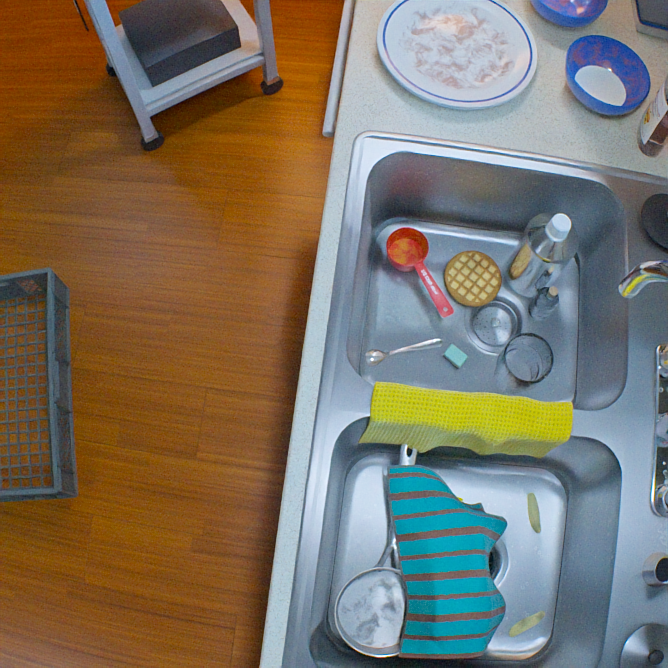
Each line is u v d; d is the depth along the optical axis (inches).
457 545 40.31
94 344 78.00
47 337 78.08
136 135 85.77
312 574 36.75
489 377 47.94
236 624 69.31
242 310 79.07
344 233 42.25
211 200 82.97
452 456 45.75
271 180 83.66
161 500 73.08
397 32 45.76
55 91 88.19
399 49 45.36
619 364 40.99
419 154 44.07
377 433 41.80
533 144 44.26
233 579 70.71
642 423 38.93
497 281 49.41
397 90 45.40
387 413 39.01
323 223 42.65
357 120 44.71
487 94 44.21
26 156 85.28
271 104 86.81
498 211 48.65
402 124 44.62
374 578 44.01
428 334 48.83
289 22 90.79
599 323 45.24
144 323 78.69
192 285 79.94
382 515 45.35
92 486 73.42
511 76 44.69
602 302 45.15
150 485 73.53
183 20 75.89
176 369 77.18
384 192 47.50
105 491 73.28
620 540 37.00
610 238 44.89
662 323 40.67
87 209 82.86
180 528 72.23
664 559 32.17
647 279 29.78
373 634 42.92
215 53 77.91
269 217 82.27
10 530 71.80
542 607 43.37
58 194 83.54
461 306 49.41
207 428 75.32
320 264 41.87
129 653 68.15
